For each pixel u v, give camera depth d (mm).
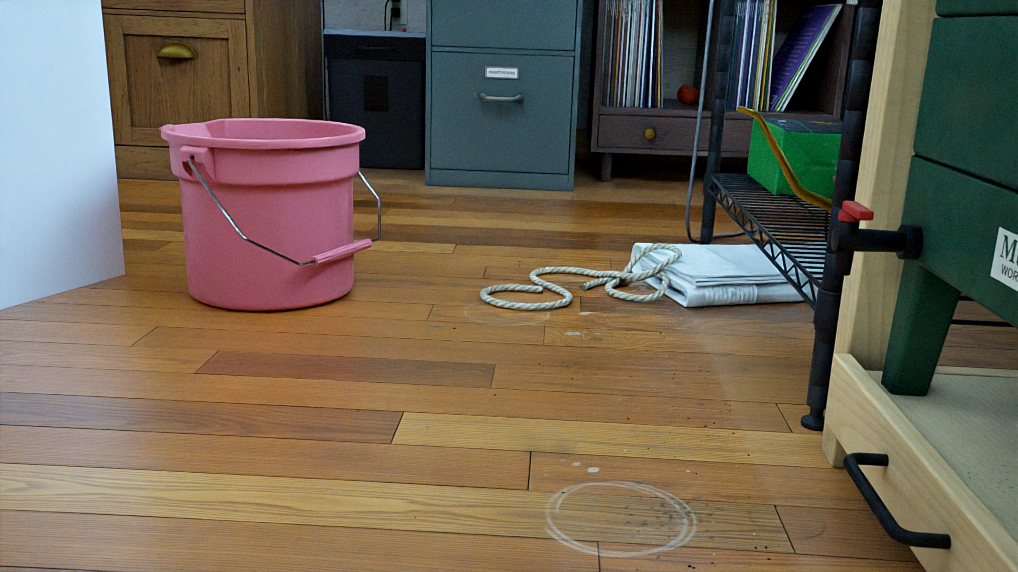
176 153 1333
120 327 1284
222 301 1362
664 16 2851
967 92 685
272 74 2445
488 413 1040
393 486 871
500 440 974
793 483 904
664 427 1020
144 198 2173
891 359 826
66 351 1189
